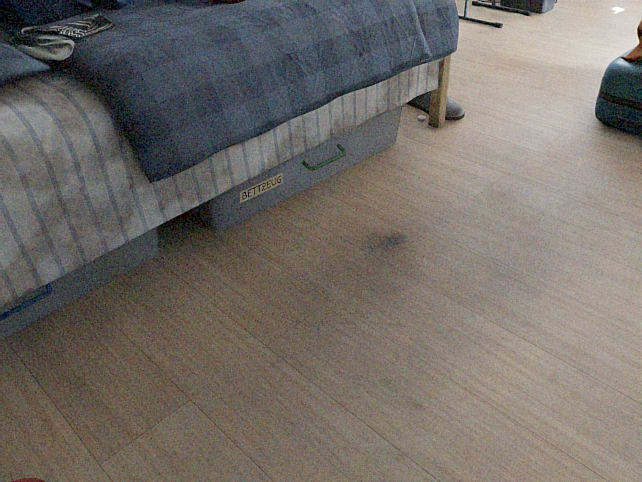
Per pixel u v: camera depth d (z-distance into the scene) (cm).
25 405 110.9
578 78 234.5
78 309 132.6
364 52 145.9
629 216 154.6
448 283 135.4
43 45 118.6
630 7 315.4
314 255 145.8
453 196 165.8
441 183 171.8
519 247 145.4
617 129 196.4
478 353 117.6
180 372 116.3
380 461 98.7
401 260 142.9
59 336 125.8
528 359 115.8
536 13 311.3
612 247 144.1
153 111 112.9
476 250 145.1
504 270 138.4
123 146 116.0
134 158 119.5
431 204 162.8
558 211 157.7
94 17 128.4
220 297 134.3
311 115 152.2
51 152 105.3
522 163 179.8
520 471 96.2
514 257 142.3
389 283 136.1
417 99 213.7
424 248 146.5
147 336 124.9
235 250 148.7
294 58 132.3
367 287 135.3
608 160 179.4
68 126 107.1
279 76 130.1
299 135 152.0
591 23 293.9
